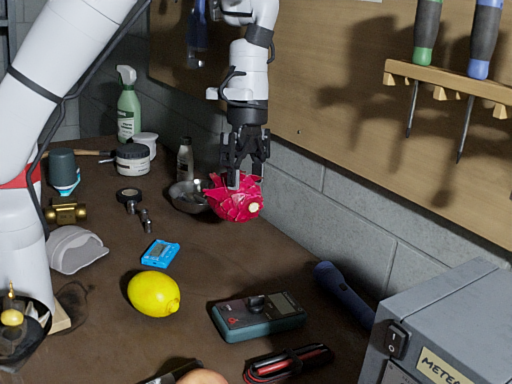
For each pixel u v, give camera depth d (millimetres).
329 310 807
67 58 528
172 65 1392
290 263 944
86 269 866
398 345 398
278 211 1075
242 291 844
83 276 844
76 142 1552
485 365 344
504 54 547
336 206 904
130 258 916
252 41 793
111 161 1406
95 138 1604
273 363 653
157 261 891
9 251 611
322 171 923
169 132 1538
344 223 892
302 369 669
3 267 618
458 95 579
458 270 480
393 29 692
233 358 682
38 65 521
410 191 719
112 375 626
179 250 960
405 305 418
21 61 520
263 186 1111
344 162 837
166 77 1443
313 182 952
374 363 438
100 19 522
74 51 528
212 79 1196
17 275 628
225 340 707
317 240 970
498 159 581
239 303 759
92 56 554
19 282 633
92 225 1027
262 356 690
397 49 693
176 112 1466
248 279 881
